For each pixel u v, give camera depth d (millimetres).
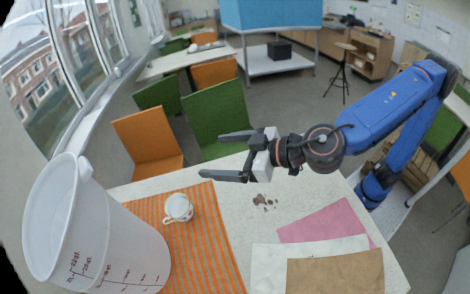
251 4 1724
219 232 470
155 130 937
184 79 3130
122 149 1228
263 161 327
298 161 334
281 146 330
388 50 2156
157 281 289
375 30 2244
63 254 80
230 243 445
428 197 1030
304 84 2596
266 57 2976
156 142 982
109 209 233
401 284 247
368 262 342
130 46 1675
